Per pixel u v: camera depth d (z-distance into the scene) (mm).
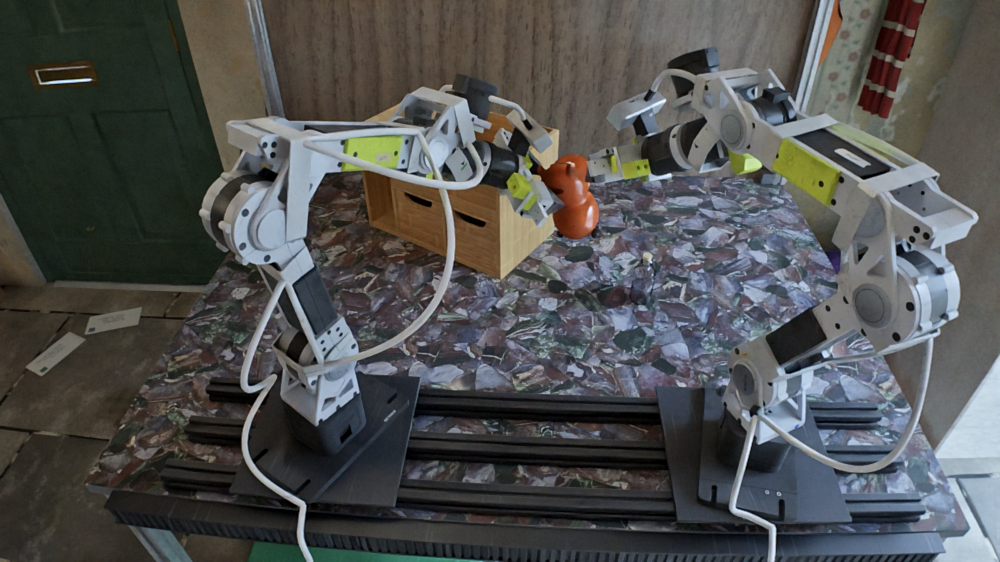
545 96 1408
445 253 1255
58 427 1958
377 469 823
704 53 706
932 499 790
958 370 1674
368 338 1077
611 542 773
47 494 1750
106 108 2049
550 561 792
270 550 1390
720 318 1096
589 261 1238
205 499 827
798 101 1331
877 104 1705
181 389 987
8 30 1887
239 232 588
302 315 677
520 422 926
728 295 1146
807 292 1147
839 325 588
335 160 650
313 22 1336
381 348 680
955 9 1607
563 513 792
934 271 512
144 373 2157
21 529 1652
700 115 1405
